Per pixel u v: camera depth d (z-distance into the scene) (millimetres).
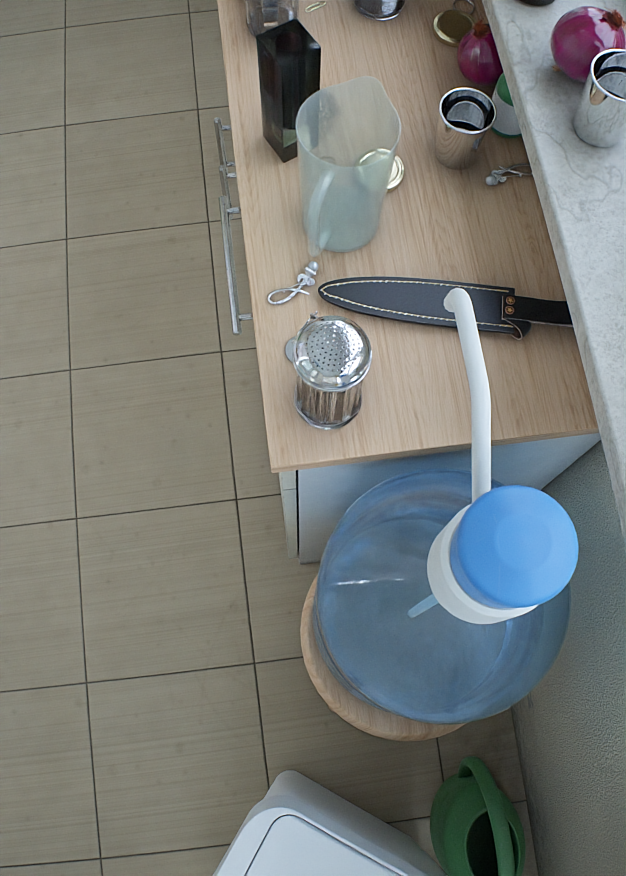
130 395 1710
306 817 859
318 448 847
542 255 920
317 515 1161
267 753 1502
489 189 945
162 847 1447
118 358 1734
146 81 1959
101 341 1746
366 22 1021
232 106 976
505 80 900
